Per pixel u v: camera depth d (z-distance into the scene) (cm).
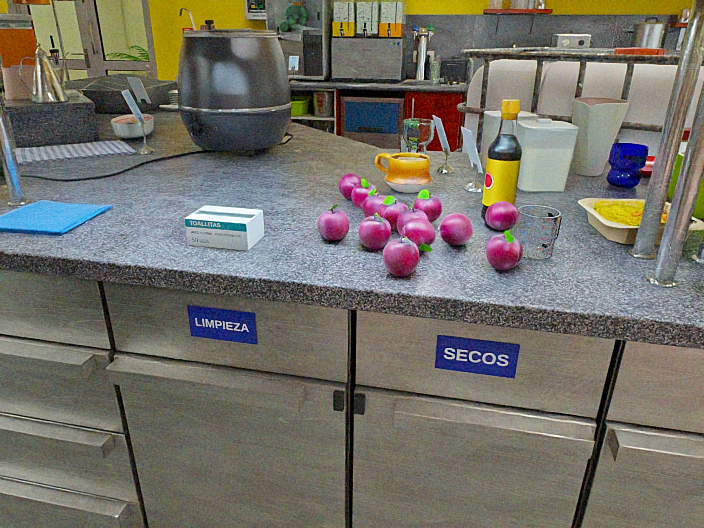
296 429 94.8
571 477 85.8
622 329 71.9
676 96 79.6
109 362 98.6
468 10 418.2
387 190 127.5
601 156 139.5
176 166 148.8
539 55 198.7
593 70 199.9
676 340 70.9
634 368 77.2
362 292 78.5
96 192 124.1
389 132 411.7
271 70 150.5
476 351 81.6
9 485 118.1
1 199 118.3
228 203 116.8
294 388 89.2
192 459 103.9
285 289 81.2
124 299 93.2
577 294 77.0
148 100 207.5
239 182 133.3
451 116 394.9
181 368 94.3
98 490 114.3
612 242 96.5
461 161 157.4
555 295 76.7
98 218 106.8
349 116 413.6
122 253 90.0
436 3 421.2
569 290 78.2
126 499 113.4
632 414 80.3
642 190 129.3
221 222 90.6
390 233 91.9
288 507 103.3
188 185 130.4
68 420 107.4
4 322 102.0
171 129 205.5
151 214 109.4
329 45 419.9
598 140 137.2
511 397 83.7
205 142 155.5
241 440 98.9
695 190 73.7
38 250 90.9
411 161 121.5
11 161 111.1
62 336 100.1
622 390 79.0
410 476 93.3
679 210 75.3
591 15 400.5
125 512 113.4
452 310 76.4
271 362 91.5
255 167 148.4
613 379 79.8
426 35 407.3
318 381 90.7
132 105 158.8
